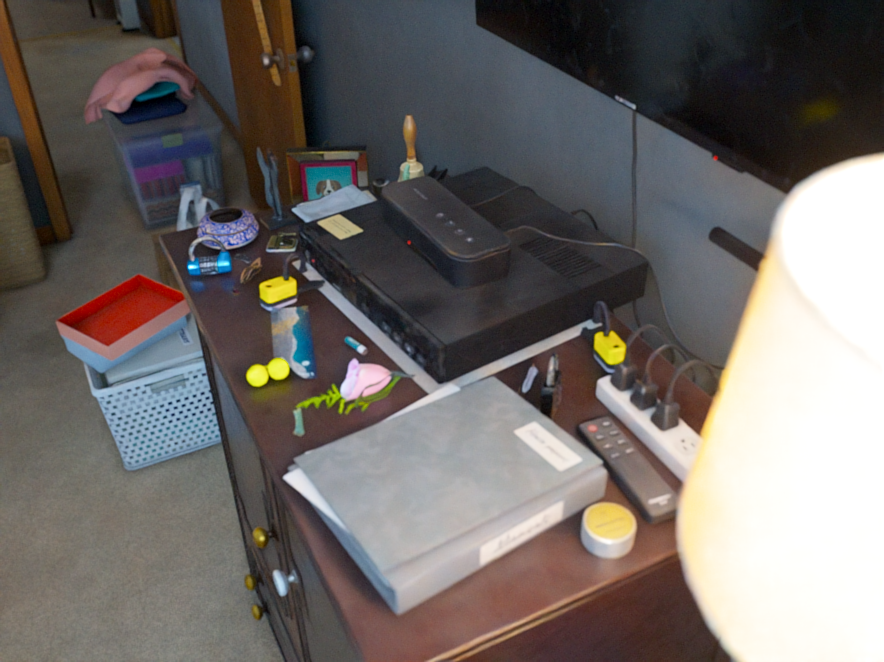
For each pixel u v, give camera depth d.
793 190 1.116
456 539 0.969
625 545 0.990
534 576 0.976
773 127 1.111
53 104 4.934
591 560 0.994
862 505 0.404
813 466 0.425
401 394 1.237
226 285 1.476
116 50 5.706
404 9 2.226
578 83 1.625
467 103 2.054
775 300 0.454
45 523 2.383
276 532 1.489
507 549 1.001
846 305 0.632
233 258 1.548
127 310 2.508
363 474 1.065
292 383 1.260
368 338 1.347
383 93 2.512
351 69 2.696
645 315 1.635
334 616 1.181
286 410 1.212
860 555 0.412
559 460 1.060
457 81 2.069
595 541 0.988
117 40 5.881
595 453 1.120
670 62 1.250
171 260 1.547
